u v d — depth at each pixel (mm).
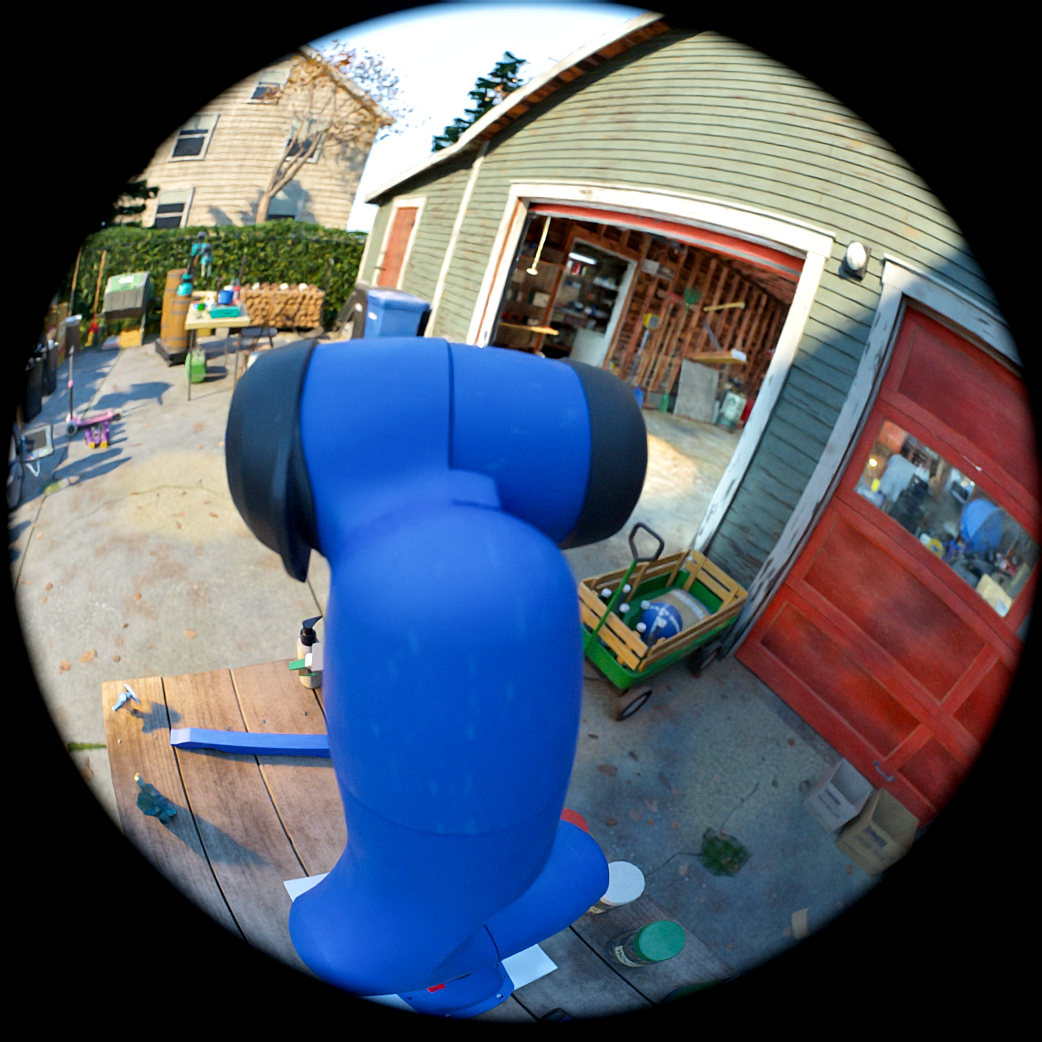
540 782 151
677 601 2184
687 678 2179
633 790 1542
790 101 1386
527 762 144
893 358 1542
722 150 1853
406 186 4835
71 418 2198
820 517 1947
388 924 160
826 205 1508
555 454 205
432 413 186
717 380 7330
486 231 3617
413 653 130
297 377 175
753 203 1829
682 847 1323
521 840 155
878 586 1733
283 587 1949
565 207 3133
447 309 4190
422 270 4563
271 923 340
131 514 1906
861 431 1709
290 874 427
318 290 5726
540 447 202
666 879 1190
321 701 722
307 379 179
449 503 173
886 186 1200
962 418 1302
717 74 1644
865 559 1789
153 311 4464
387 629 132
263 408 169
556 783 160
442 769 134
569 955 419
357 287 4415
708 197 2023
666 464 4883
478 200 3660
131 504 1967
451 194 4015
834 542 1923
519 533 162
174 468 2388
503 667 135
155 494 2121
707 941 935
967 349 1201
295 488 169
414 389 186
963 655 1314
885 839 1101
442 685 130
